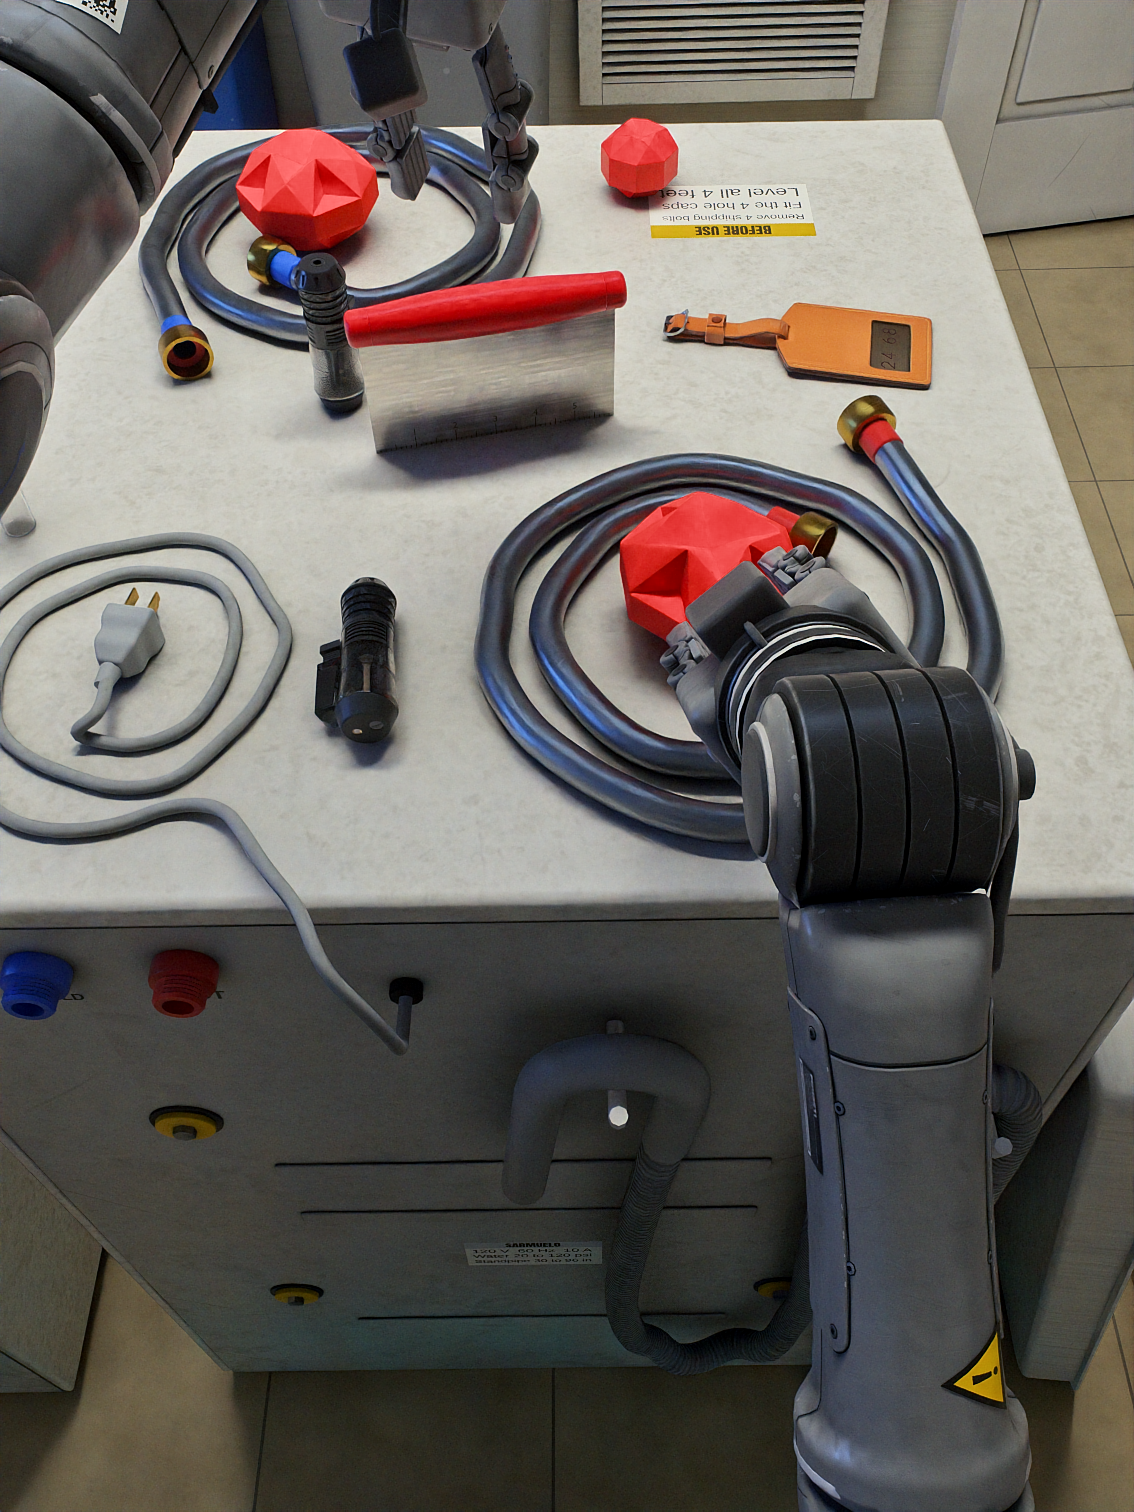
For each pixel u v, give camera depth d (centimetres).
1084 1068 80.0
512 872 63.4
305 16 203.2
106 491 80.1
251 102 225.8
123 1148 87.5
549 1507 133.9
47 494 80.0
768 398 84.7
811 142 103.7
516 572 73.7
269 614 73.8
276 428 83.5
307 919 59.7
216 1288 114.0
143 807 65.9
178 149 43.9
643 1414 138.8
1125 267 258.4
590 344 79.3
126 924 63.6
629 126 96.5
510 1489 135.0
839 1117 37.6
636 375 86.3
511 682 68.2
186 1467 136.8
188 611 74.0
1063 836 64.3
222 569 76.0
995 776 36.0
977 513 78.1
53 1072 77.7
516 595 74.5
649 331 89.2
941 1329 37.2
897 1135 36.9
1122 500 219.5
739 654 46.1
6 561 76.5
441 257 94.7
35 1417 139.9
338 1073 78.2
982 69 236.3
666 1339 118.2
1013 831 39.6
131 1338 144.4
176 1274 110.5
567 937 65.4
